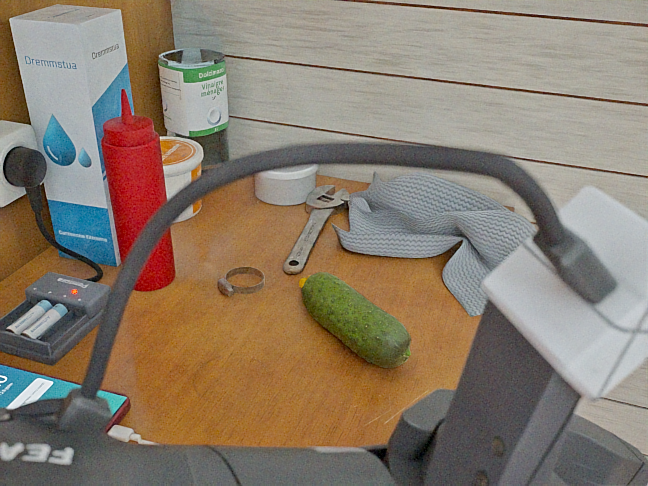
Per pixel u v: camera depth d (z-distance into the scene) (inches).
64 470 6.09
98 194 27.48
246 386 22.81
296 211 34.08
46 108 26.10
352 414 21.76
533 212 4.98
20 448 6.20
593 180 32.98
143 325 25.63
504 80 32.16
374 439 20.84
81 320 24.64
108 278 28.41
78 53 24.55
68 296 25.16
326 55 34.60
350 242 29.96
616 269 5.58
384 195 31.81
